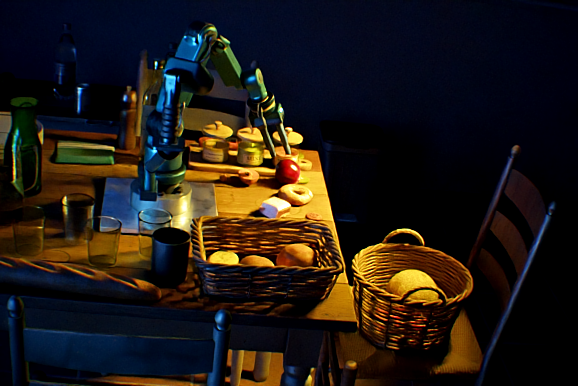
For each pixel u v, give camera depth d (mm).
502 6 3940
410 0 3905
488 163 4259
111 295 1835
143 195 2081
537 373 3128
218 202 2315
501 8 3943
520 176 2419
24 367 1558
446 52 4016
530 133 4208
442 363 2329
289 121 4107
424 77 4059
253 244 2138
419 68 4040
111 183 2305
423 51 4007
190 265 2009
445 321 2333
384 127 4149
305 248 2013
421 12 3931
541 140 4227
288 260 1987
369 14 3921
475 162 4253
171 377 2875
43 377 2058
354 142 3854
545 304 3583
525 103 4142
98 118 3571
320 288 1913
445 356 2364
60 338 1510
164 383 2842
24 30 3843
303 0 3877
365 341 2387
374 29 3951
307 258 1992
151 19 3867
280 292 1938
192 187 2342
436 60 4029
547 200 4358
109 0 3817
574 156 4273
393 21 3941
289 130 2490
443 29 3970
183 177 2186
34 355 1537
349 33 3952
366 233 3976
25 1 3789
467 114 4148
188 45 2112
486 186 4310
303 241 2083
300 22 3917
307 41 3956
